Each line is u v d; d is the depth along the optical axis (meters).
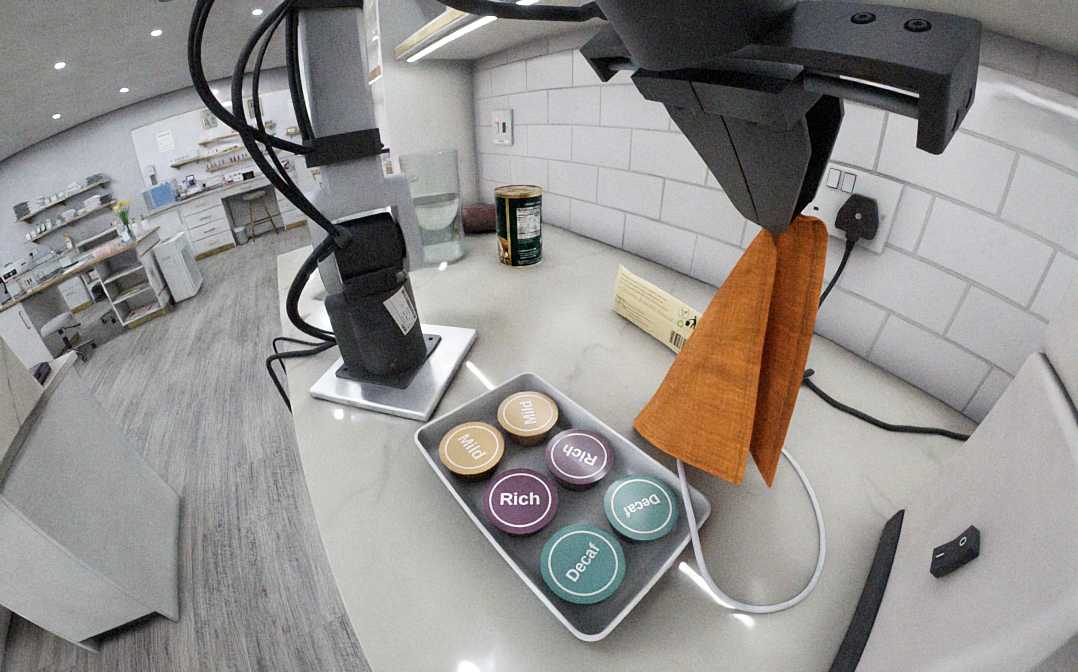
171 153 3.190
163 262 2.398
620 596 0.176
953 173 0.208
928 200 0.241
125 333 2.169
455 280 0.547
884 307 0.322
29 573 0.280
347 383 0.327
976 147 0.178
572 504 0.232
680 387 0.215
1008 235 0.178
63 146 2.019
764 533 0.202
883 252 0.304
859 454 0.245
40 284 1.480
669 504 0.206
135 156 2.849
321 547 0.973
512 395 0.295
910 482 0.209
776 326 0.176
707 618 0.162
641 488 0.217
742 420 0.171
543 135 0.699
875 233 0.294
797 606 0.156
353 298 0.281
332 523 0.214
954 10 0.122
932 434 0.246
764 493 0.229
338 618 0.788
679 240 0.546
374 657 0.145
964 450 0.123
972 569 0.069
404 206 0.278
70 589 0.371
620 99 0.519
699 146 0.134
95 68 1.275
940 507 0.120
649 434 0.244
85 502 0.500
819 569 0.169
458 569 0.195
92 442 0.619
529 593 0.183
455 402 0.323
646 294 0.391
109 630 0.493
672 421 0.220
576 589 0.165
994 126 0.154
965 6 0.108
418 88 0.745
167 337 2.090
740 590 0.173
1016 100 0.124
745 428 0.170
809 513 0.209
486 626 0.166
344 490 0.239
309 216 0.220
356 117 0.234
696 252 0.528
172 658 0.536
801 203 0.131
